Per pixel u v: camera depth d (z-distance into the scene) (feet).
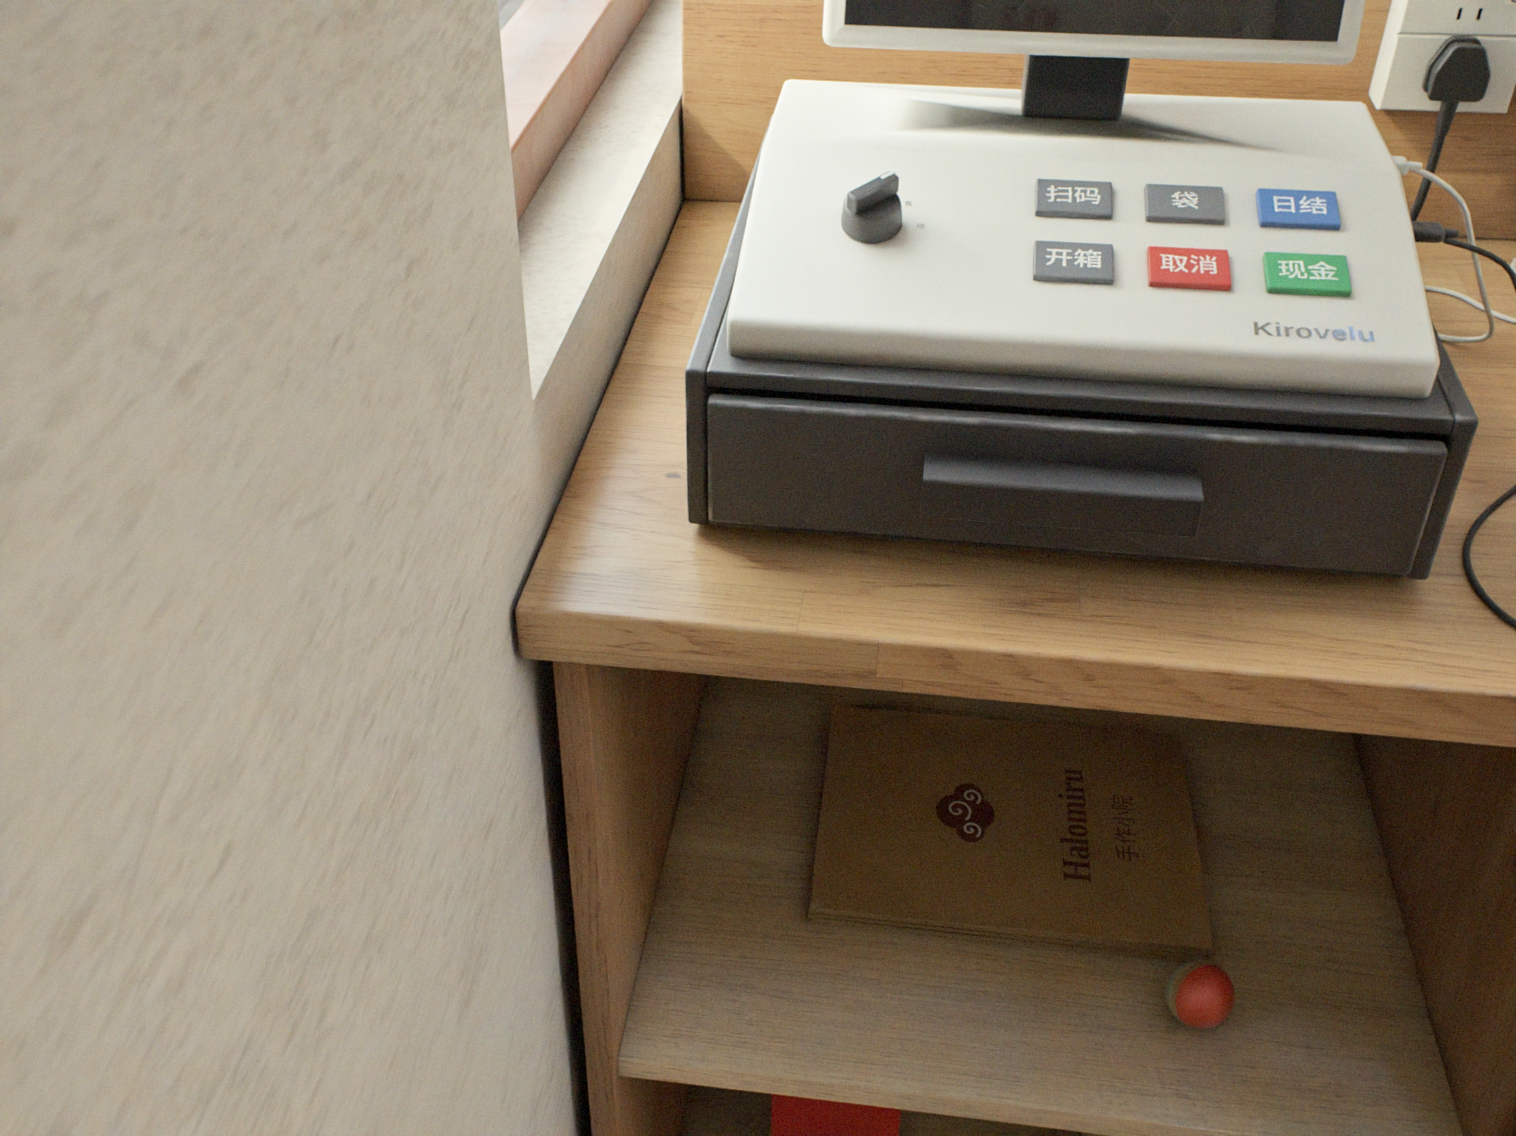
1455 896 3.670
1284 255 2.777
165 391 1.460
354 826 2.065
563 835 3.384
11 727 1.256
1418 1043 3.716
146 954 1.517
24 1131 1.330
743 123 4.072
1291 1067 3.657
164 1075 1.579
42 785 1.308
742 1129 5.030
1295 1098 3.590
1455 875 3.679
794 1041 3.701
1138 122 3.150
